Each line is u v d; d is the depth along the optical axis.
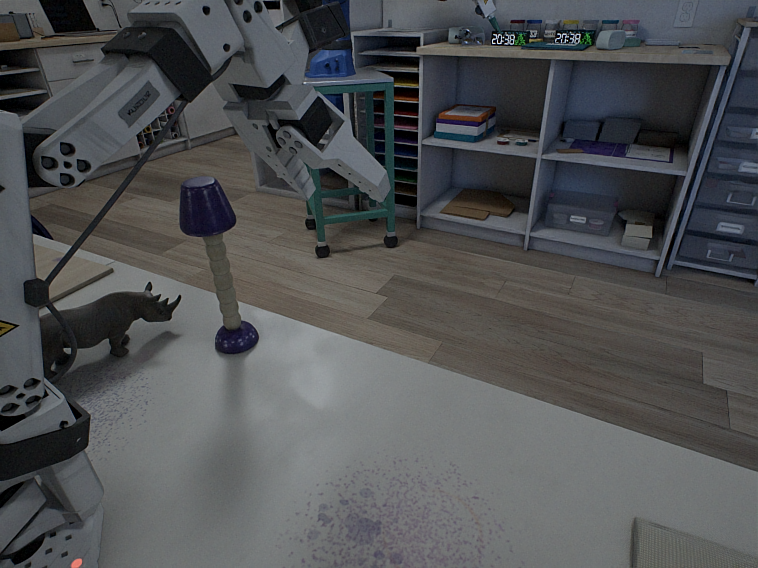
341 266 2.265
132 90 0.235
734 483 0.329
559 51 1.885
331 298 2.026
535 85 2.429
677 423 1.406
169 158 3.882
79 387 0.423
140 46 0.243
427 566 0.285
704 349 1.696
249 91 0.319
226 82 0.320
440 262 2.283
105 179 3.446
